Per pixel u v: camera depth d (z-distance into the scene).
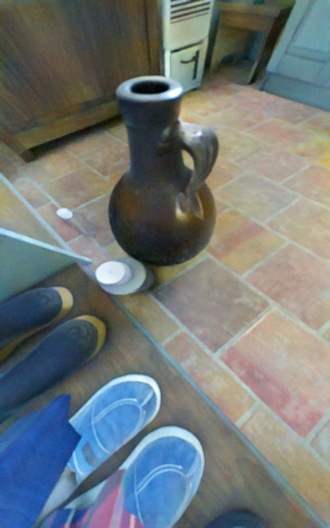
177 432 0.235
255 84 0.860
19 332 0.252
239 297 0.386
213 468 0.229
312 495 0.253
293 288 0.392
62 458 0.103
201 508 0.213
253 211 0.496
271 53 0.771
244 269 0.417
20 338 0.284
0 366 0.290
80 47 0.462
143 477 0.201
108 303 0.332
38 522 0.176
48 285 0.352
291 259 0.424
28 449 0.094
